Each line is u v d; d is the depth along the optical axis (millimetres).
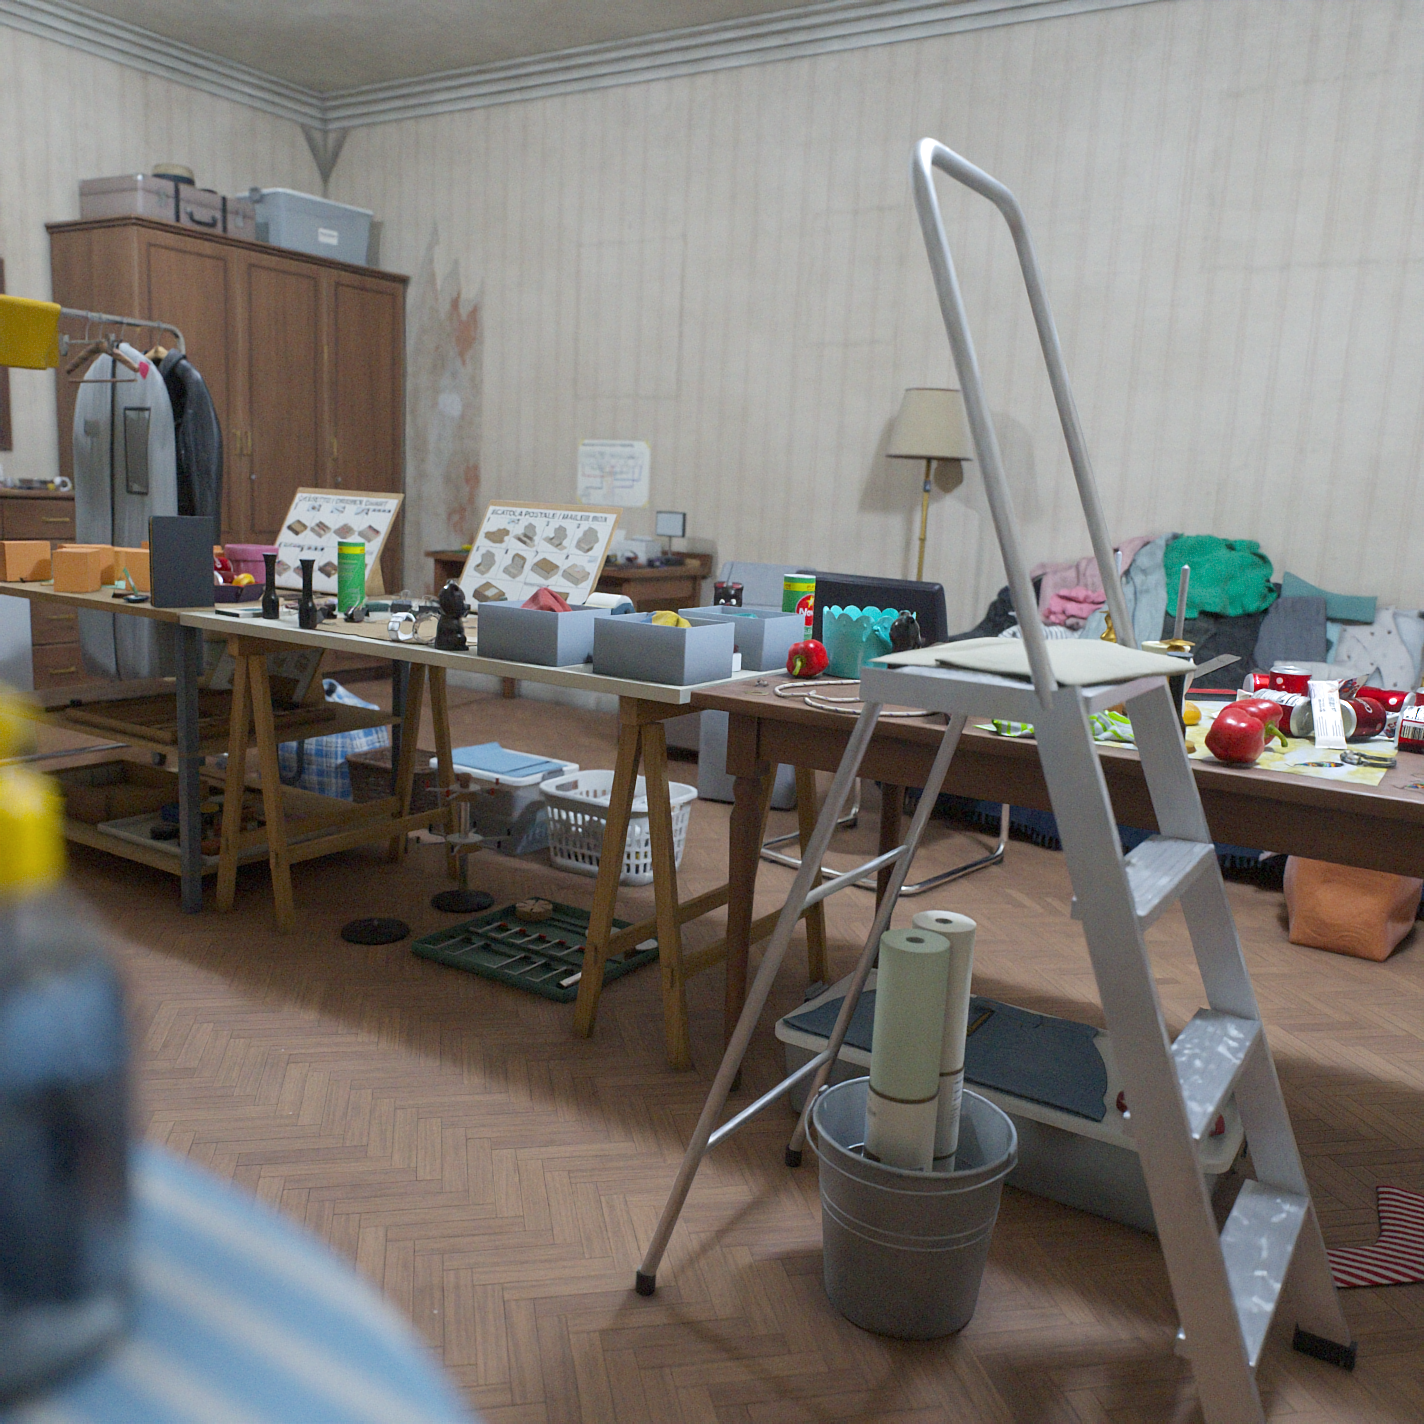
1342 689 2014
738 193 5435
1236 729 1758
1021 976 2983
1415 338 4155
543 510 3252
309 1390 302
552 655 2390
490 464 6380
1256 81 4313
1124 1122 1371
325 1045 2441
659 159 5627
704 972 2907
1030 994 2876
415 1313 1675
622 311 5834
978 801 4177
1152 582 4261
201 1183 387
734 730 2217
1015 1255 1873
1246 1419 1308
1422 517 4206
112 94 5729
